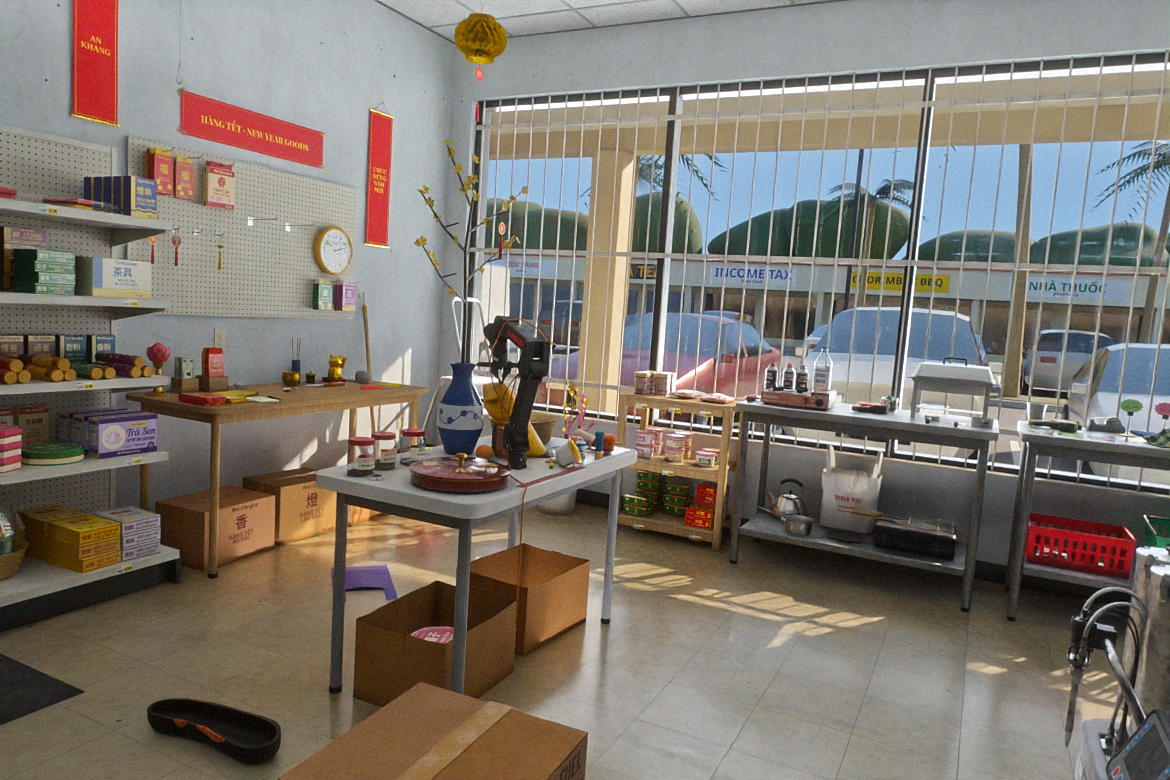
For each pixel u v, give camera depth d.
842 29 4.348
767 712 2.627
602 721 2.500
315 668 2.727
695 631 3.263
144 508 3.687
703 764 2.297
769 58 4.536
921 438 3.742
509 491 2.389
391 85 4.992
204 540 3.564
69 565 3.075
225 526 3.664
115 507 3.605
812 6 4.412
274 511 3.933
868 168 4.361
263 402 3.617
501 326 2.766
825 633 3.332
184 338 3.895
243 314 4.161
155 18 3.595
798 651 3.132
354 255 4.832
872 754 2.411
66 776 2.051
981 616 3.655
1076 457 3.470
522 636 2.920
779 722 2.567
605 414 5.232
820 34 4.401
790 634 3.297
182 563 3.629
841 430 3.906
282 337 4.435
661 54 4.827
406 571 3.751
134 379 3.214
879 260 4.374
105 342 3.428
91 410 3.344
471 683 2.543
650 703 2.636
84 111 3.349
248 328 4.225
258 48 4.096
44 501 3.327
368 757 1.299
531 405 2.684
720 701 2.681
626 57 4.931
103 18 3.379
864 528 4.204
